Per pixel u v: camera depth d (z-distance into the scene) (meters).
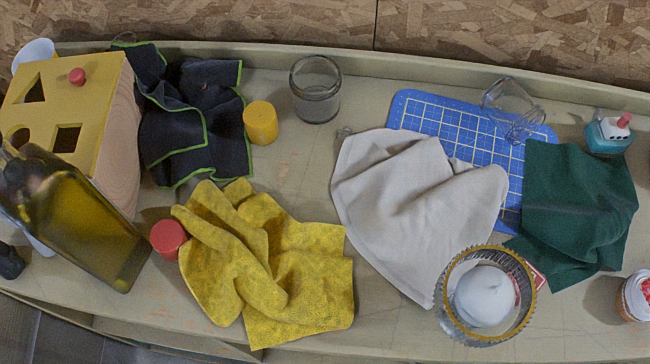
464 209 0.568
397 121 0.648
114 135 0.532
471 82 0.662
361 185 0.594
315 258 0.547
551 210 0.560
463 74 0.649
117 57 0.540
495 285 0.439
